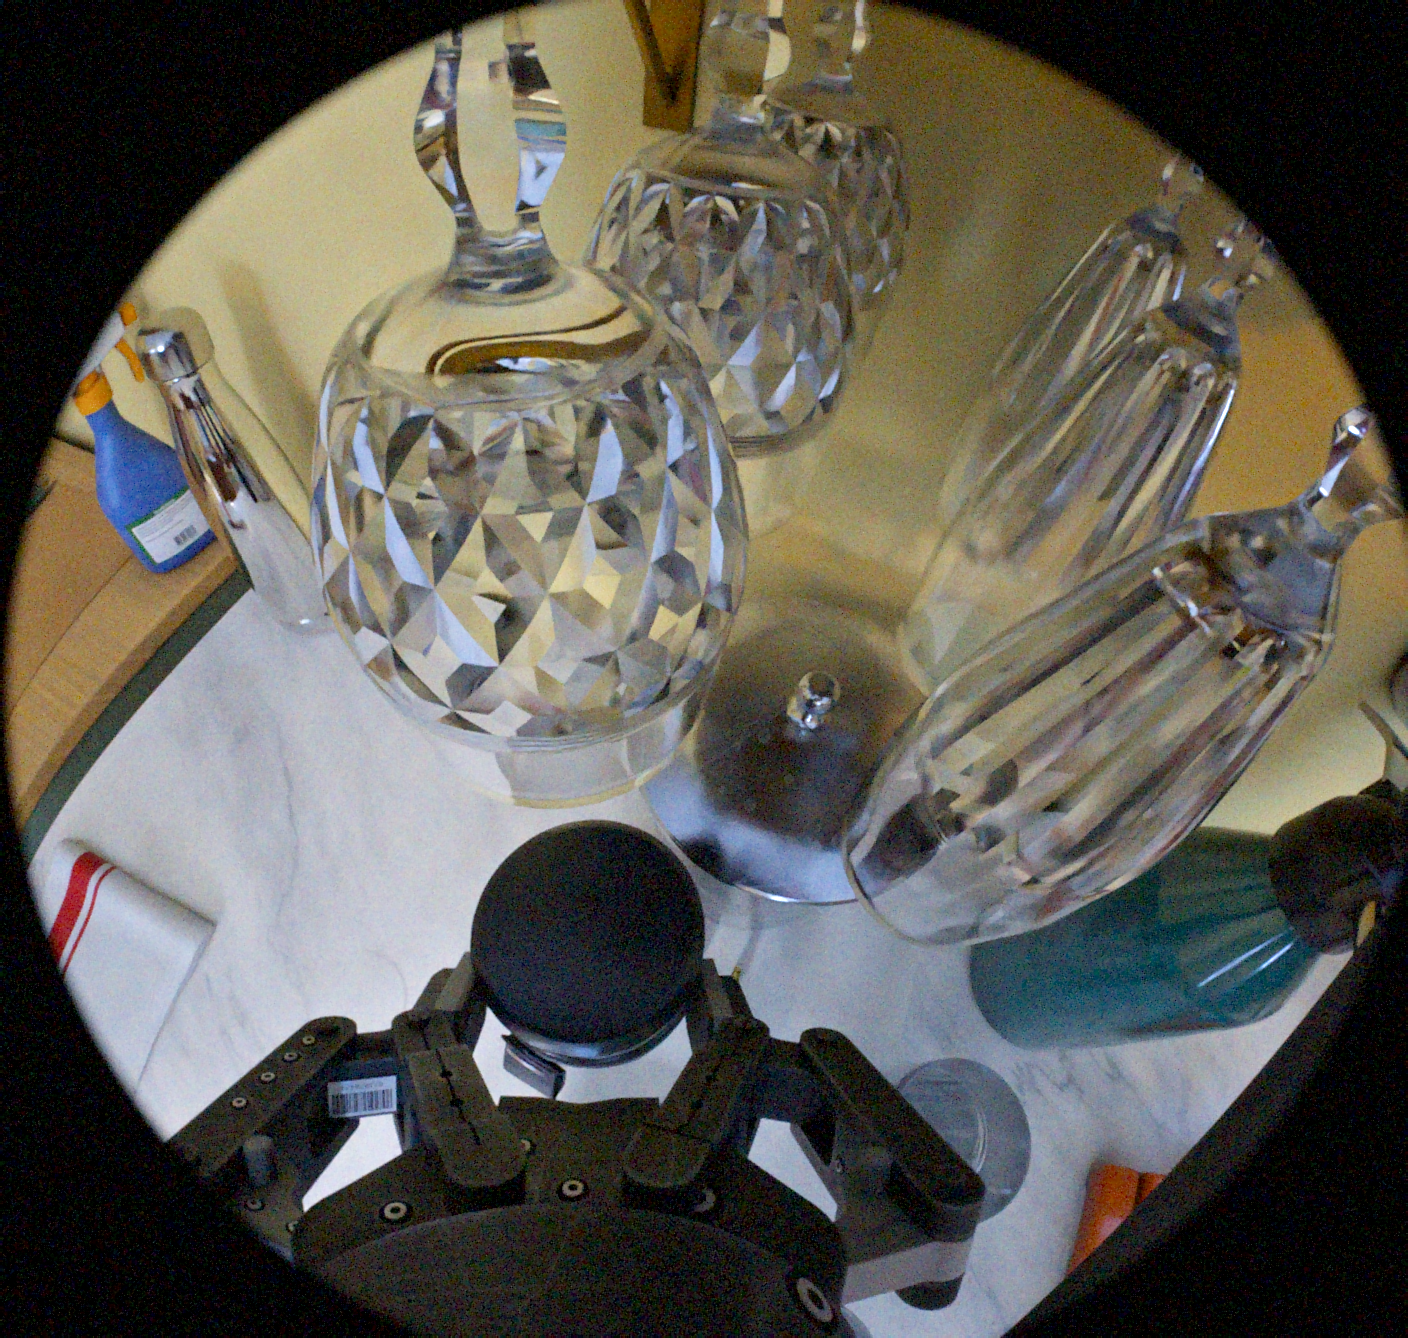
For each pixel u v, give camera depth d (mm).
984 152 186
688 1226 59
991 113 175
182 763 412
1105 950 273
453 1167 81
